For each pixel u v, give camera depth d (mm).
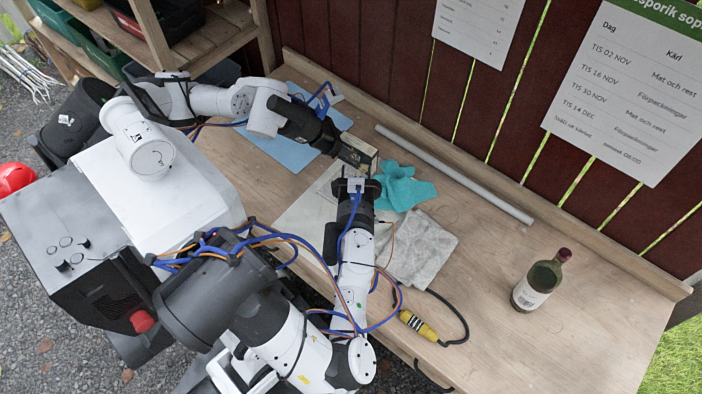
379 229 1348
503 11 1016
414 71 1338
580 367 1142
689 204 1034
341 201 1076
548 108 1117
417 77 1347
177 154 732
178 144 759
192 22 1545
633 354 1160
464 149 1426
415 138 1516
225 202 704
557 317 1212
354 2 1307
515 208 1367
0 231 2214
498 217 1378
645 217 1142
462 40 1145
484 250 1317
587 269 1289
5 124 2592
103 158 718
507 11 1010
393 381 1872
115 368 1877
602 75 964
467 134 1371
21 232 635
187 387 1686
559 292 1250
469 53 1158
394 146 1520
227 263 608
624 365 1145
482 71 1174
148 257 626
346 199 1067
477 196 1418
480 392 1107
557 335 1185
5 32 2846
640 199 1116
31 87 2751
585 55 959
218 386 1530
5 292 2044
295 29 1582
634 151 1035
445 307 1223
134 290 708
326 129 1088
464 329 1191
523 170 1318
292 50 1669
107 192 681
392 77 1420
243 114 1038
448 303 1219
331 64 1593
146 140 599
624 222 1198
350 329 844
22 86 2761
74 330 1959
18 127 2581
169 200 680
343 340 804
